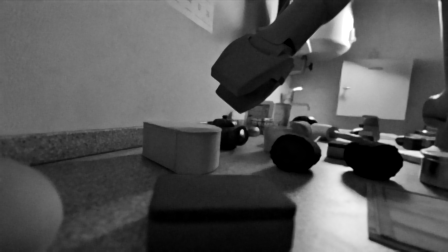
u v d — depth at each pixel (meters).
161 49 0.482
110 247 0.135
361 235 0.169
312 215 0.196
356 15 1.877
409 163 0.457
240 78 0.306
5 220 0.091
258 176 0.195
